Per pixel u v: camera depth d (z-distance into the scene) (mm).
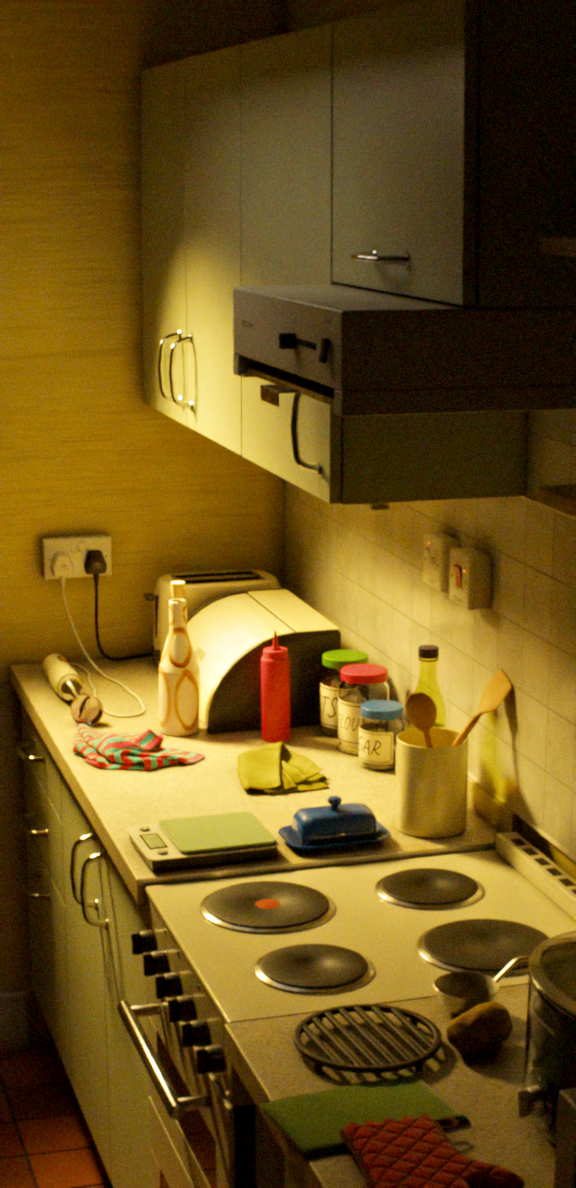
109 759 3357
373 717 3312
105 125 3872
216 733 3558
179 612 3509
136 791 3225
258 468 4120
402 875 2837
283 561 4175
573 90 2213
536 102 2203
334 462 2774
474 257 2224
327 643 3580
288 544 4129
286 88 2863
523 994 2415
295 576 4091
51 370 3949
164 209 3708
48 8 3788
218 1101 2428
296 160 2837
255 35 3918
